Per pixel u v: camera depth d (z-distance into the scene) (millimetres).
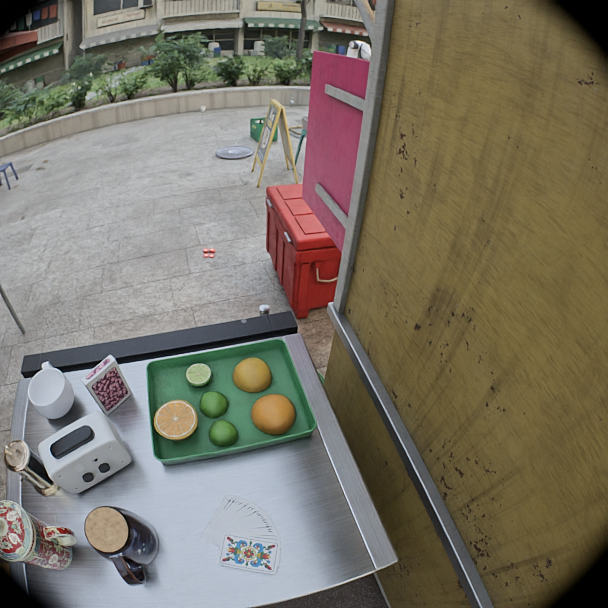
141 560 328
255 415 526
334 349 879
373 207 582
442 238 425
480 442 393
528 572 274
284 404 531
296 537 406
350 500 451
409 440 568
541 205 264
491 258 347
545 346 285
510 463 337
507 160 291
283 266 1901
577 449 240
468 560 395
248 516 421
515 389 331
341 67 571
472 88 302
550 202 253
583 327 237
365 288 667
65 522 363
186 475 461
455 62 310
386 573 719
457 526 439
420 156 429
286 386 590
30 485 389
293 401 569
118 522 321
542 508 276
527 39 205
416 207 466
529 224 285
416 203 464
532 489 296
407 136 444
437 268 447
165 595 318
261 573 362
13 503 269
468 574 376
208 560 368
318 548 395
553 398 276
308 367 627
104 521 318
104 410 503
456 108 338
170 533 390
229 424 512
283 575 362
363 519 428
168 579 337
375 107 486
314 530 415
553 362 276
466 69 299
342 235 731
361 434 786
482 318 376
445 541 435
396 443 580
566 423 257
